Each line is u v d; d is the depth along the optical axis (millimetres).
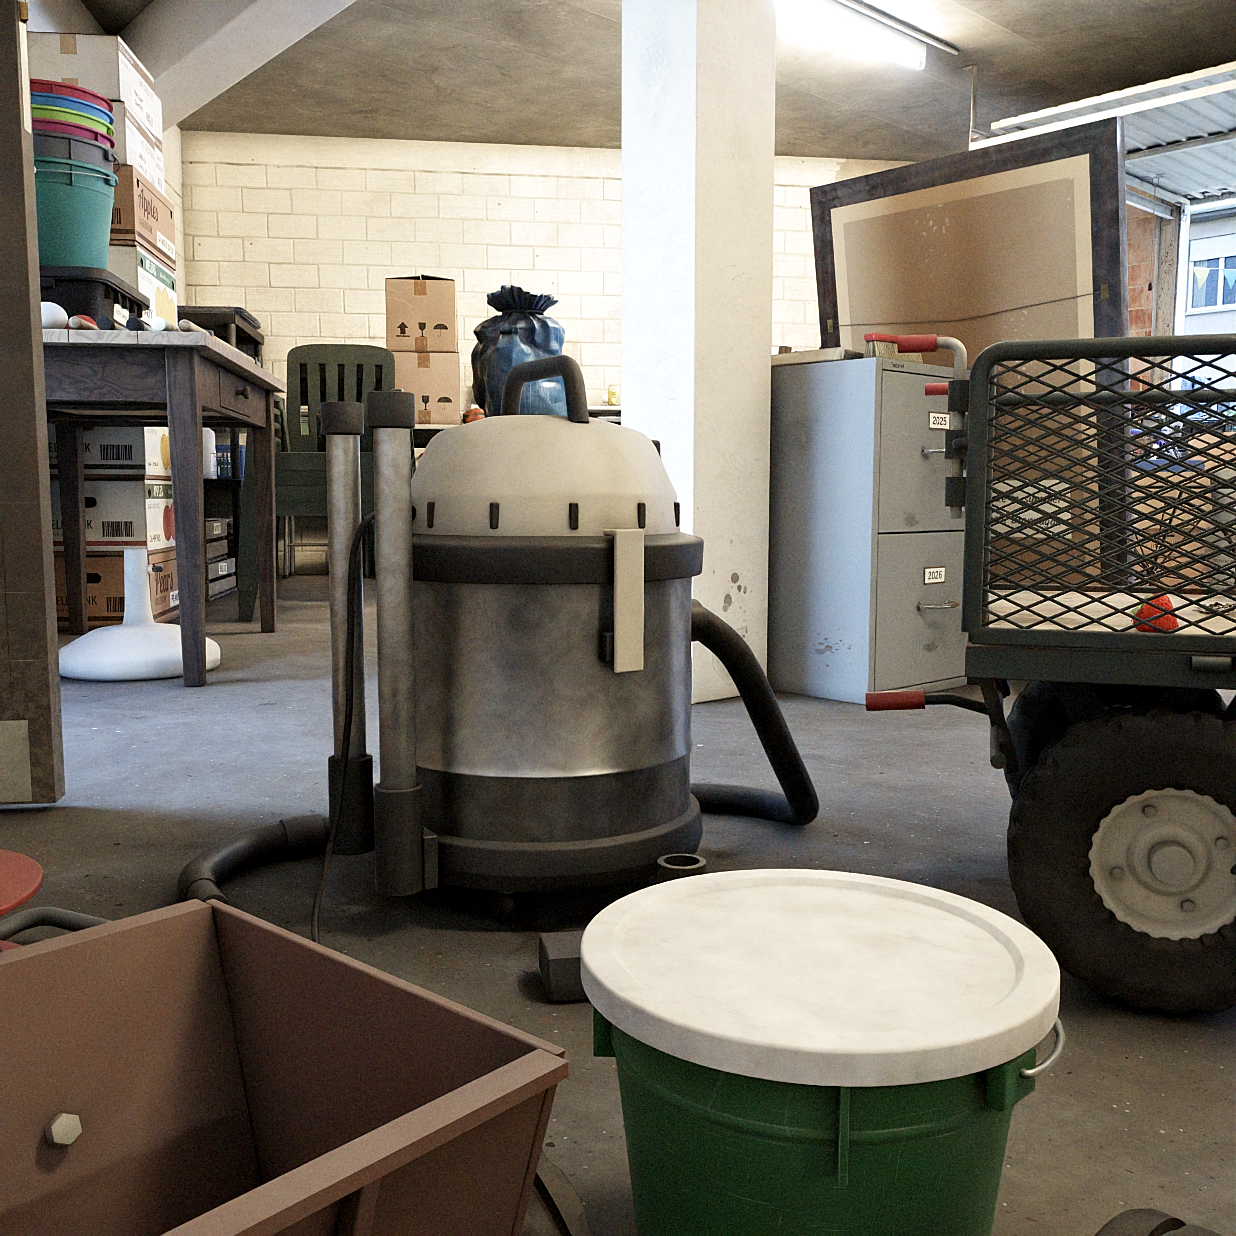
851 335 2954
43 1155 437
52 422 3407
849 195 2865
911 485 2495
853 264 2902
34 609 1580
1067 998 1025
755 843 1478
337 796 1179
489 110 5679
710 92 2346
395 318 4605
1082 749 982
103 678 2732
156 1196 463
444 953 1123
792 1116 500
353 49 4902
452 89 5385
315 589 5383
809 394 2502
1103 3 4429
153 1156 465
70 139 2937
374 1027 433
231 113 5731
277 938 472
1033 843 997
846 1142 489
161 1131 469
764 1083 501
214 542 4943
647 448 1238
